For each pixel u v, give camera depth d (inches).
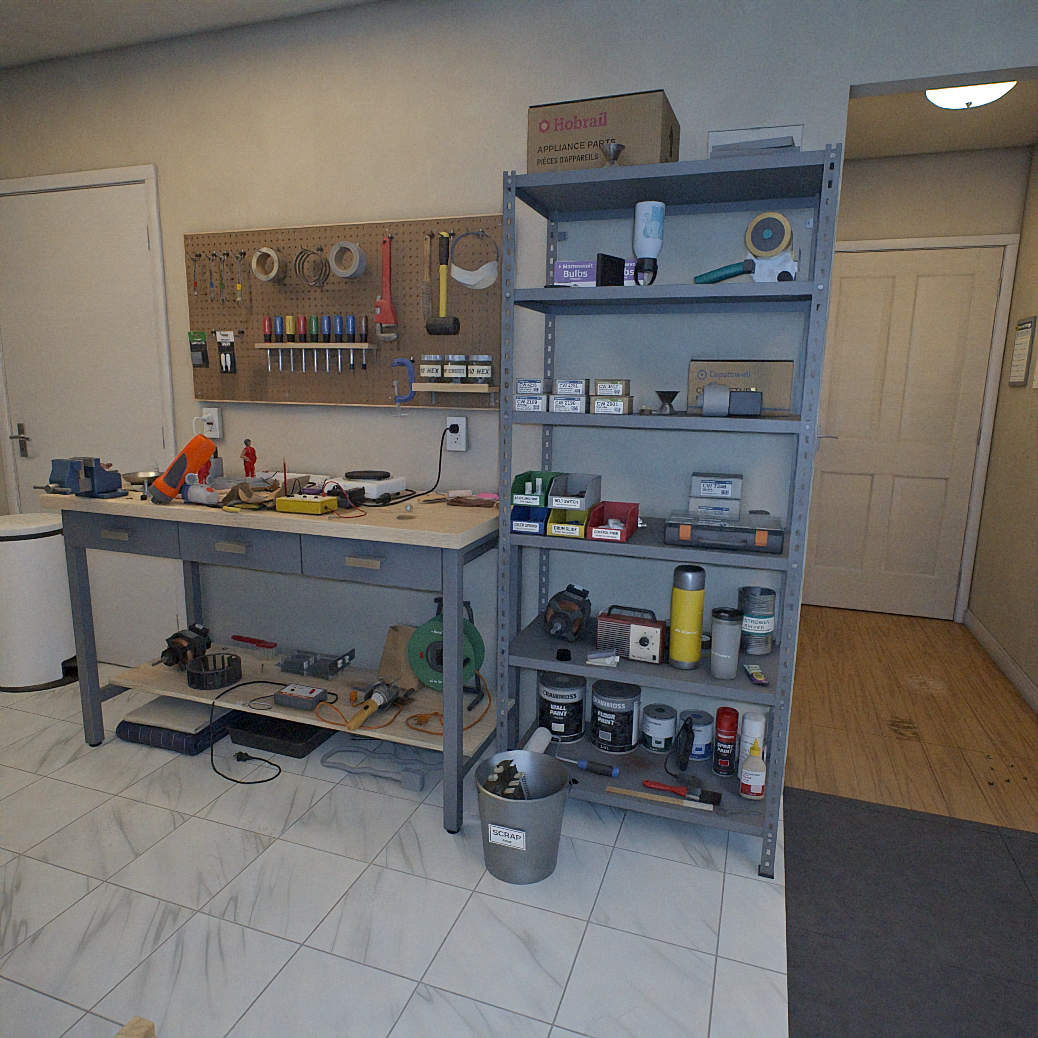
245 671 105.98
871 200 151.05
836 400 160.13
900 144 140.96
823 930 68.40
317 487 101.94
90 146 109.76
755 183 73.28
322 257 96.53
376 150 94.53
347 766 94.01
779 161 63.93
